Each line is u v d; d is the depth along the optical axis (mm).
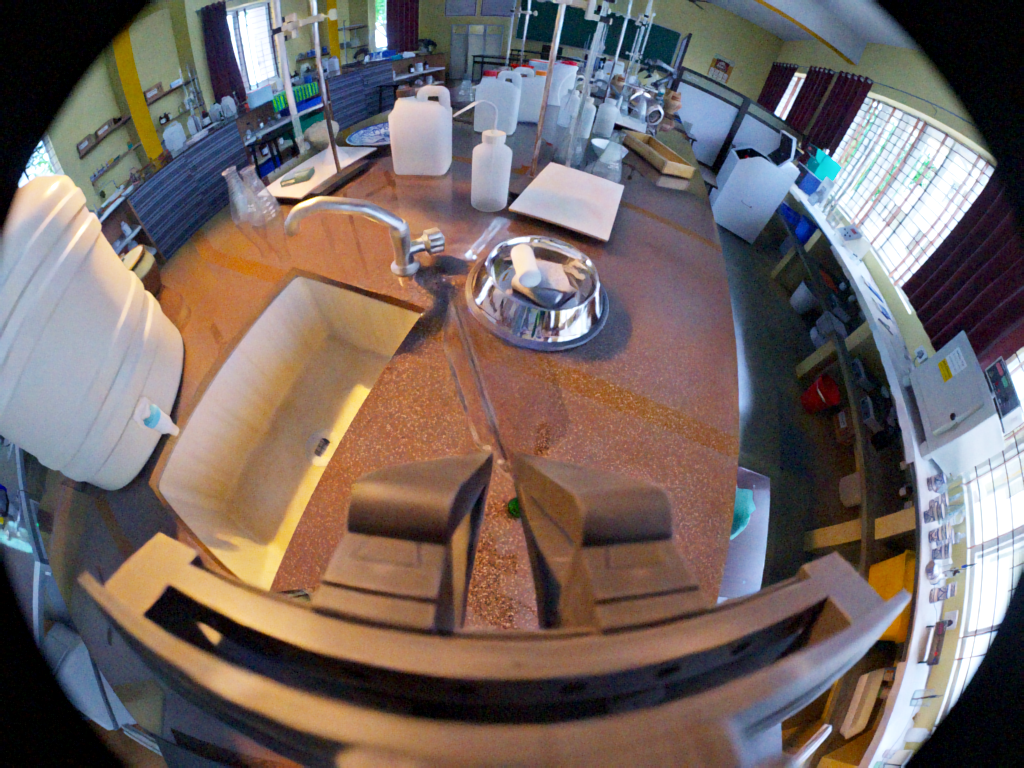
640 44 3823
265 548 433
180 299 423
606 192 640
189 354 372
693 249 628
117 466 218
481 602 291
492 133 454
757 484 679
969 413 372
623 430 398
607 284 520
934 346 793
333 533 302
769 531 1224
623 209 663
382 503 52
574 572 55
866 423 1054
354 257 494
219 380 397
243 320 413
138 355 240
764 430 1493
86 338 140
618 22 3491
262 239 511
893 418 1100
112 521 215
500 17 4020
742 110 2510
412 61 3039
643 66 4308
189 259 479
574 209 578
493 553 316
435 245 462
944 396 539
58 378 101
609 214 588
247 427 494
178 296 426
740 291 2057
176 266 467
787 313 2071
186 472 353
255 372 480
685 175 858
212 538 313
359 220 547
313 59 3006
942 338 714
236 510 463
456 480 66
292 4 1607
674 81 2656
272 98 1545
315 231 526
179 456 335
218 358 380
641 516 55
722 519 353
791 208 2387
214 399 396
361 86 2351
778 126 2399
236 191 1826
